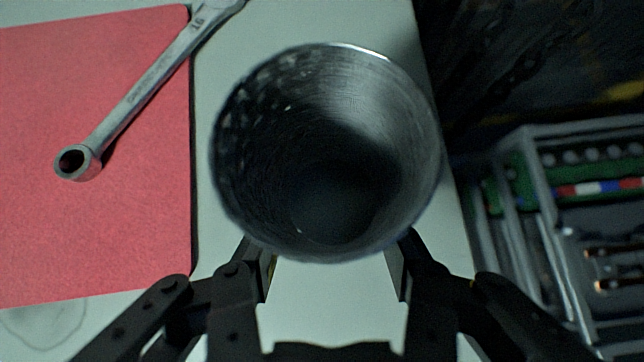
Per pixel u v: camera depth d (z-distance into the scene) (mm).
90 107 194
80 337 162
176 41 199
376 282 164
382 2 213
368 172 169
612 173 532
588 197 522
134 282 164
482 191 751
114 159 184
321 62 82
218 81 201
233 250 171
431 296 77
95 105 195
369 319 159
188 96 194
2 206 179
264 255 102
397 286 104
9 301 164
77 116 193
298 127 122
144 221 173
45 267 168
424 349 56
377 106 97
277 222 117
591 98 893
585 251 443
